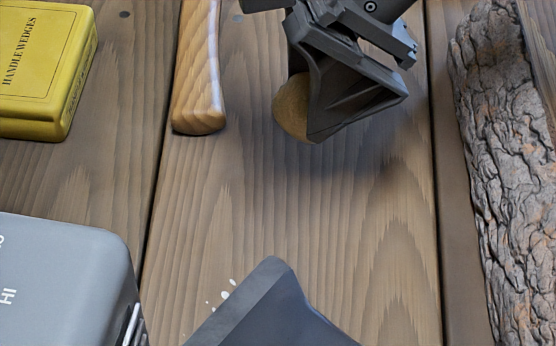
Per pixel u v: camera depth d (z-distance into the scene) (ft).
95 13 2.813
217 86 2.527
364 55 2.013
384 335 2.157
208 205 2.383
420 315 2.187
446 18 2.786
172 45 2.730
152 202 2.429
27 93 2.436
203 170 2.451
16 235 1.304
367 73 1.969
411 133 2.520
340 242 2.312
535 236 2.035
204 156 2.479
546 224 2.028
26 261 1.279
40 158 2.480
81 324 1.227
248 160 2.470
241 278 2.252
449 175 2.433
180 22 2.694
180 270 2.268
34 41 2.551
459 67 2.538
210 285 2.241
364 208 2.373
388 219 2.352
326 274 2.257
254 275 2.250
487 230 2.256
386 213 2.363
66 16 2.609
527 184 2.119
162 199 2.396
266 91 2.617
